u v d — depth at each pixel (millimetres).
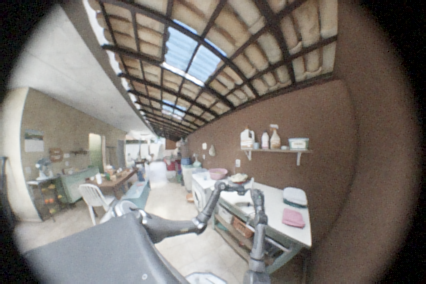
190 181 2068
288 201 376
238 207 504
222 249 544
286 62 247
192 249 537
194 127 2952
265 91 727
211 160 1906
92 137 1110
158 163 6341
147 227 124
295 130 484
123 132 2987
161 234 141
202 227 322
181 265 316
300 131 441
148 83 814
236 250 504
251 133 971
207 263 369
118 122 1869
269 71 438
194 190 1244
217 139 1663
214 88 1044
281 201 436
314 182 317
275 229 231
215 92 1014
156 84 901
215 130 1710
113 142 2123
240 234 516
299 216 216
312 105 290
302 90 323
